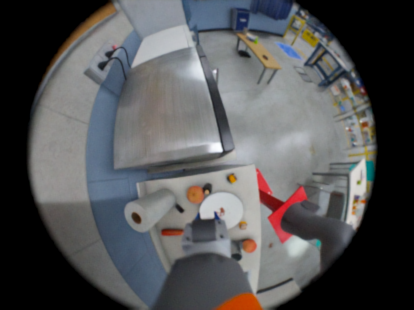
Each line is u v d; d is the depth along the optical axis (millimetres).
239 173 448
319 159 1154
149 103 275
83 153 196
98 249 129
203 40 1829
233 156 510
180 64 290
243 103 1443
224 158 514
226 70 1575
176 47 343
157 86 283
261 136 1344
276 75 1468
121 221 273
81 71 149
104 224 198
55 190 85
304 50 1543
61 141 122
